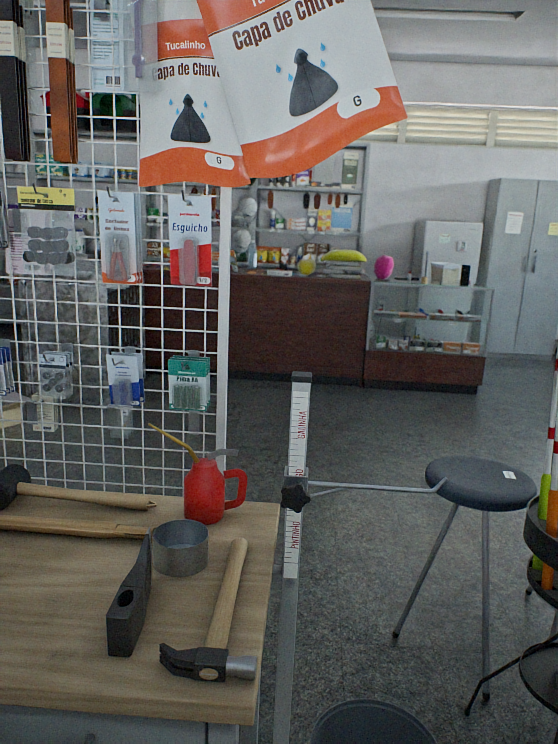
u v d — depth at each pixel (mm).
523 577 2419
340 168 6306
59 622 805
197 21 1127
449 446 3785
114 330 4131
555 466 1355
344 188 5992
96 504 1126
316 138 1070
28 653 747
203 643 779
